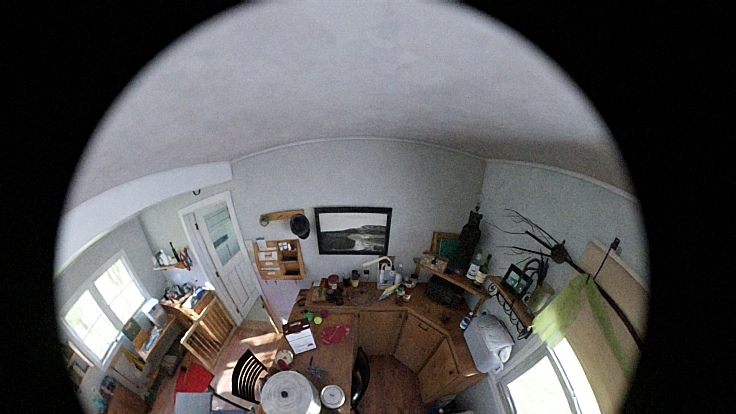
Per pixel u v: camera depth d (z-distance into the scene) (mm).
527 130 207
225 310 2157
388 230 1322
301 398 690
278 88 227
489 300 1085
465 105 258
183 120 168
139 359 1042
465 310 1347
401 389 1689
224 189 1130
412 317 1432
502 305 908
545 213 482
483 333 840
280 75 171
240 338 2257
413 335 1519
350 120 589
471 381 999
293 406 650
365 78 225
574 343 271
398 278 1512
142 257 1318
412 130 684
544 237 501
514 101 121
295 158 1026
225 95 169
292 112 417
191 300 1723
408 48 94
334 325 1428
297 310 1575
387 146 958
